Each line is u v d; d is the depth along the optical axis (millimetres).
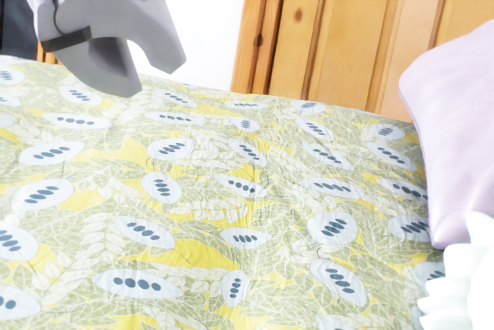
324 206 1227
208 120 1431
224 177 1255
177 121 1399
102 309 965
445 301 1022
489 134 1224
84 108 1410
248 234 1156
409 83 1529
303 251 1131
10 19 2731
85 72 759
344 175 1334
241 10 2718
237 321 998
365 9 2708
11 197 1143
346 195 1273
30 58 2771
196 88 1591
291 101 1606
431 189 1215
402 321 1046
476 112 1270
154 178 1225
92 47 771
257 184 1256
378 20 2718
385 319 1041
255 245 1137
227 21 2731
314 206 1221
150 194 1186
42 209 1127
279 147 1387
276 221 1181
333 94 2801
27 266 1017
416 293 1096
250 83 2782
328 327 998
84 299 976
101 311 963
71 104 1420
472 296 1016
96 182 1195
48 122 1342
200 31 2744
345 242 1167
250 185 1250
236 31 2740
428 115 1352
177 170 1254
